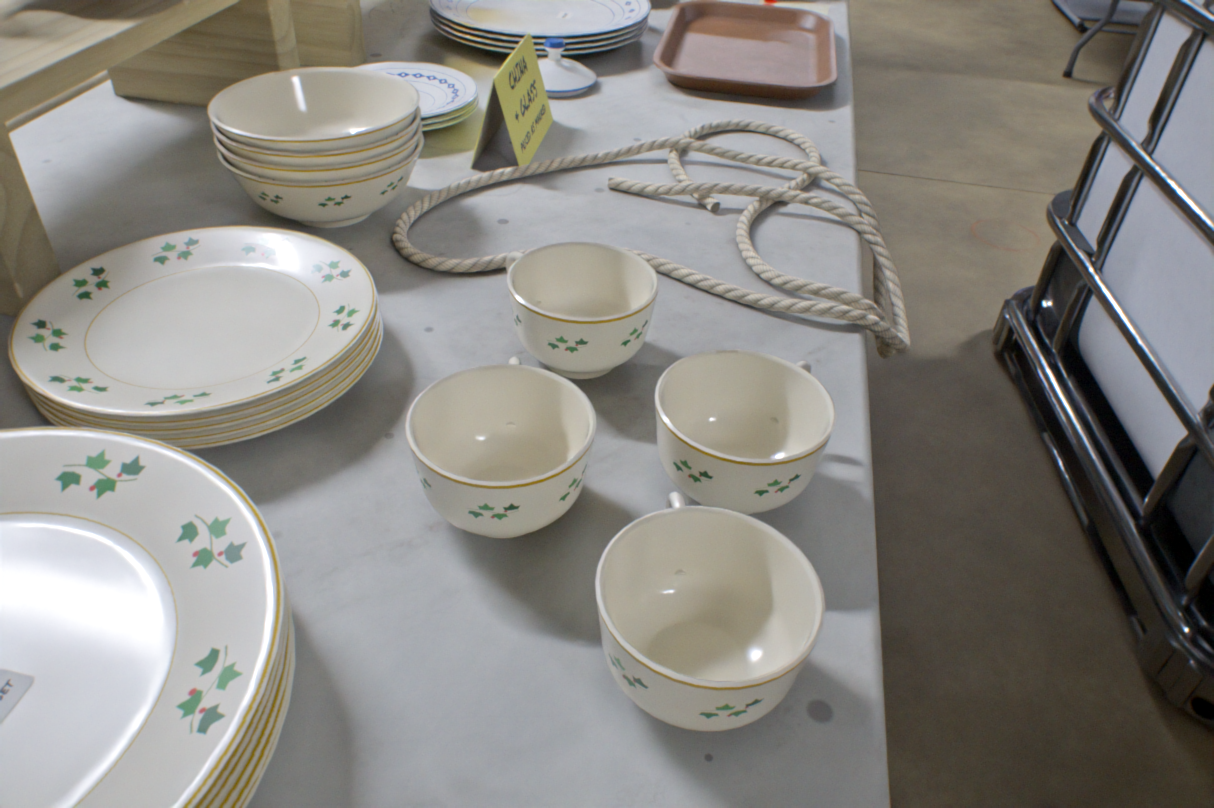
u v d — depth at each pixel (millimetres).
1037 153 2783
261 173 632
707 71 1010
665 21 1164
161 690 335
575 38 982
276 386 477
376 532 455
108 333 527
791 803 354
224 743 305
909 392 1797
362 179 641
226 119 666
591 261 584
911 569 1432
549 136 856
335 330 528
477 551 448
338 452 500
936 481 1596
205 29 824
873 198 2482
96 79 927
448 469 472
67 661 344
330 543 448
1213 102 1293
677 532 401
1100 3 4089
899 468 1619
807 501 486
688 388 494
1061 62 3504
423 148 822
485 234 701
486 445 488
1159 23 1450
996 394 1805
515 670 395
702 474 439
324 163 626
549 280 584
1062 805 1136
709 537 403
